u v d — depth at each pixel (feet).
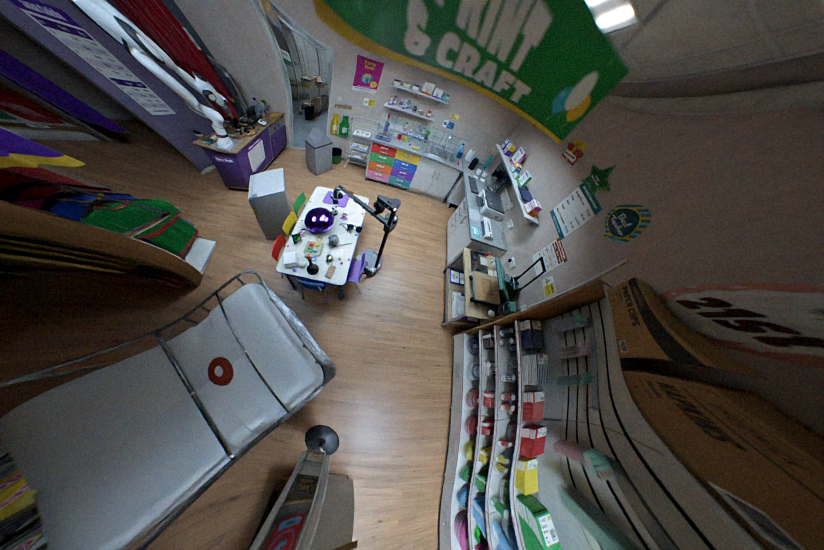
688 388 1.911
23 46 7.071
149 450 2.312
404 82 7.023
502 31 1.020
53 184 3.960
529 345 5.222
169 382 2.577
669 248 2.642
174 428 2.413
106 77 5.946
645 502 2.517
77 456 2.248
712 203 2.495
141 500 2.201
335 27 1.066
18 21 5.377
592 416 3.162
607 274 3.886
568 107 1.314
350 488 4.548
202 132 7.641
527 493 3.315
